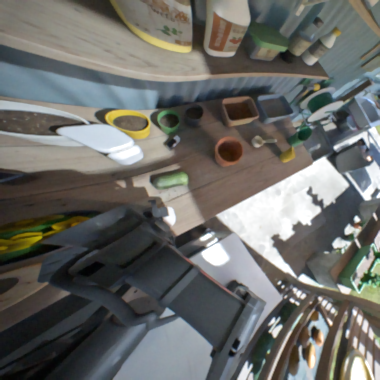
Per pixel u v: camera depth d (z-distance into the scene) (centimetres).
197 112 68.9
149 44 31.5
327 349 73.9
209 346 48.7
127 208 29.5
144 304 26.0
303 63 68.6
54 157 45.4
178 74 33.0
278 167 94.1
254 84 93.5
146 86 51.8
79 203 44.3
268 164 90.8
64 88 47.5
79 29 26.9
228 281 57.0
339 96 196.5
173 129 59.2
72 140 44.3
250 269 64.4
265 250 151.6
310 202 205.2
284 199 184.6
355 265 139.5
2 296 38.7
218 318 22.4
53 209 42.9
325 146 249.1
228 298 24.0
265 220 163.1
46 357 27.1
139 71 28.6
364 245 175.8
